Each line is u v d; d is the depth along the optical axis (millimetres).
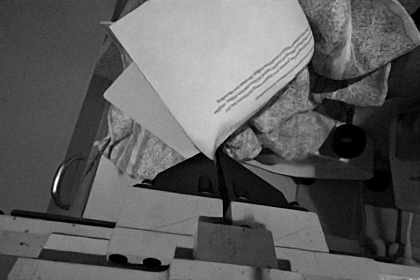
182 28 155
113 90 198
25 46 892
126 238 96
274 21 172
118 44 361
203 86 161
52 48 936
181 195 117
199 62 159
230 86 166
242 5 162
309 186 752
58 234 102
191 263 84
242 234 96
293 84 255
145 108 197
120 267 97
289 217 120
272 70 176
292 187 779
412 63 221
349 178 548
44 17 928
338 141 349
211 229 95
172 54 155
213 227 95
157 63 153
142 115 196
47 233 103
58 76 940
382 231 571
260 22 168
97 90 681
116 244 94
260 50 170
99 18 1031
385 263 124
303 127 361
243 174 155
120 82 200
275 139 339
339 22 204
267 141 349
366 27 223
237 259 88
